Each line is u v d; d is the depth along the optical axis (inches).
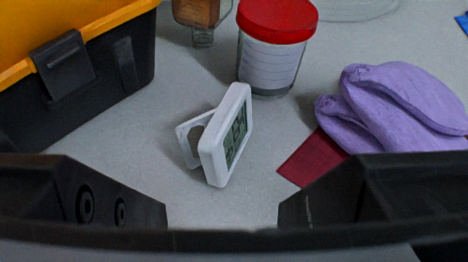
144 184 10.36
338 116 11.38
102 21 8.55
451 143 10.50
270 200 10.35
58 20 7.59
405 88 9.89
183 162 10.90
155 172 10.63
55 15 7.42
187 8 11.76
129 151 10.98
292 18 9.82
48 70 7.87
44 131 9.99
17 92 8.07
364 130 11.00
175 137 11.40
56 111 9.80
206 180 10.60
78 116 10.79
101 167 10.57
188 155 10.23
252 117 12.07
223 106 9.26
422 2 17.84
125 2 8.76
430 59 14.77
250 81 11.71
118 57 10.14
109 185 2.82
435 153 2.02
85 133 11.24
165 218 5.30
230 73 13.19
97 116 11.67
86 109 10.86
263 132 11.74
